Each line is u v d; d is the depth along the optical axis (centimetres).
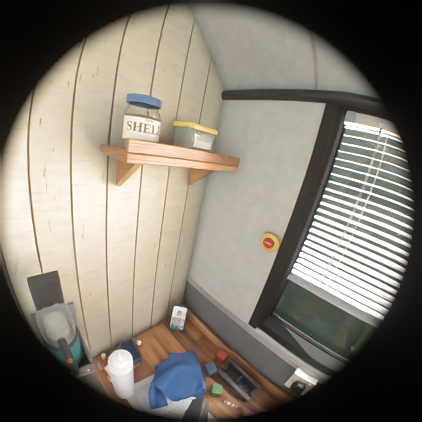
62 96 31.3
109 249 51.8
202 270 79.1
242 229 63.0
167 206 61.9
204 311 81.3
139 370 60.0
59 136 33.8
